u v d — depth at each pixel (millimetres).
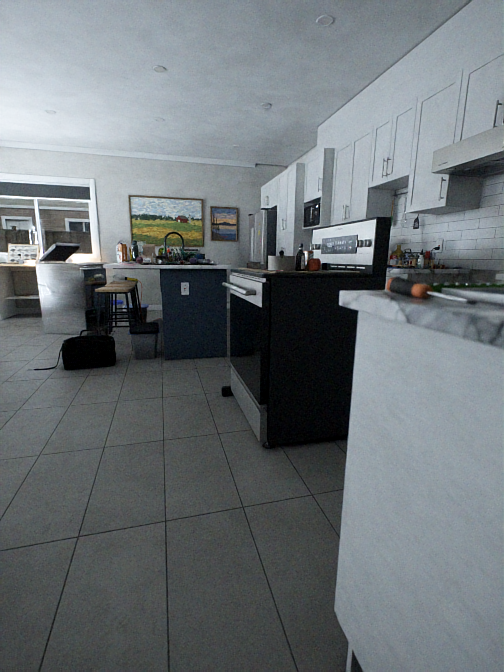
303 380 1740
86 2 2395
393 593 631
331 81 3416
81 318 4290
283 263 1678
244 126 4607
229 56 3015
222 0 2361
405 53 2939
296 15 2497
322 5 2396
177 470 1608
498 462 418
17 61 3133
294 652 869
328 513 1347
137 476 1560
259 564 1119
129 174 5881
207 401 2389
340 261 2014
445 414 494
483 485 440
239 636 905
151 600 997
